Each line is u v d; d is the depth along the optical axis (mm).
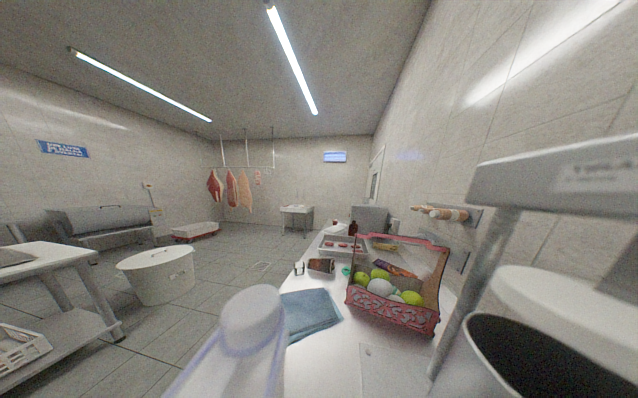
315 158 2945
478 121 398
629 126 178
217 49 1103
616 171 82
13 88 1358
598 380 129
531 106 280
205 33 990
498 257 177
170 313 1050
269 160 3161
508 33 341
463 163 435
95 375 699
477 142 394
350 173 2884
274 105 1821
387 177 1303
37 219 1526
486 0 415
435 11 723
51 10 888
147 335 892
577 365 139
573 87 228
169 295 1146
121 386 664
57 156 1595
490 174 156
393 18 866
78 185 1736
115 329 826
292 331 337
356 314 401
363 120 2123
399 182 975
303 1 803
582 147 95
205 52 1131
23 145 1424
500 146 331
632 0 185
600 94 202
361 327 364
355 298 419
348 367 280
